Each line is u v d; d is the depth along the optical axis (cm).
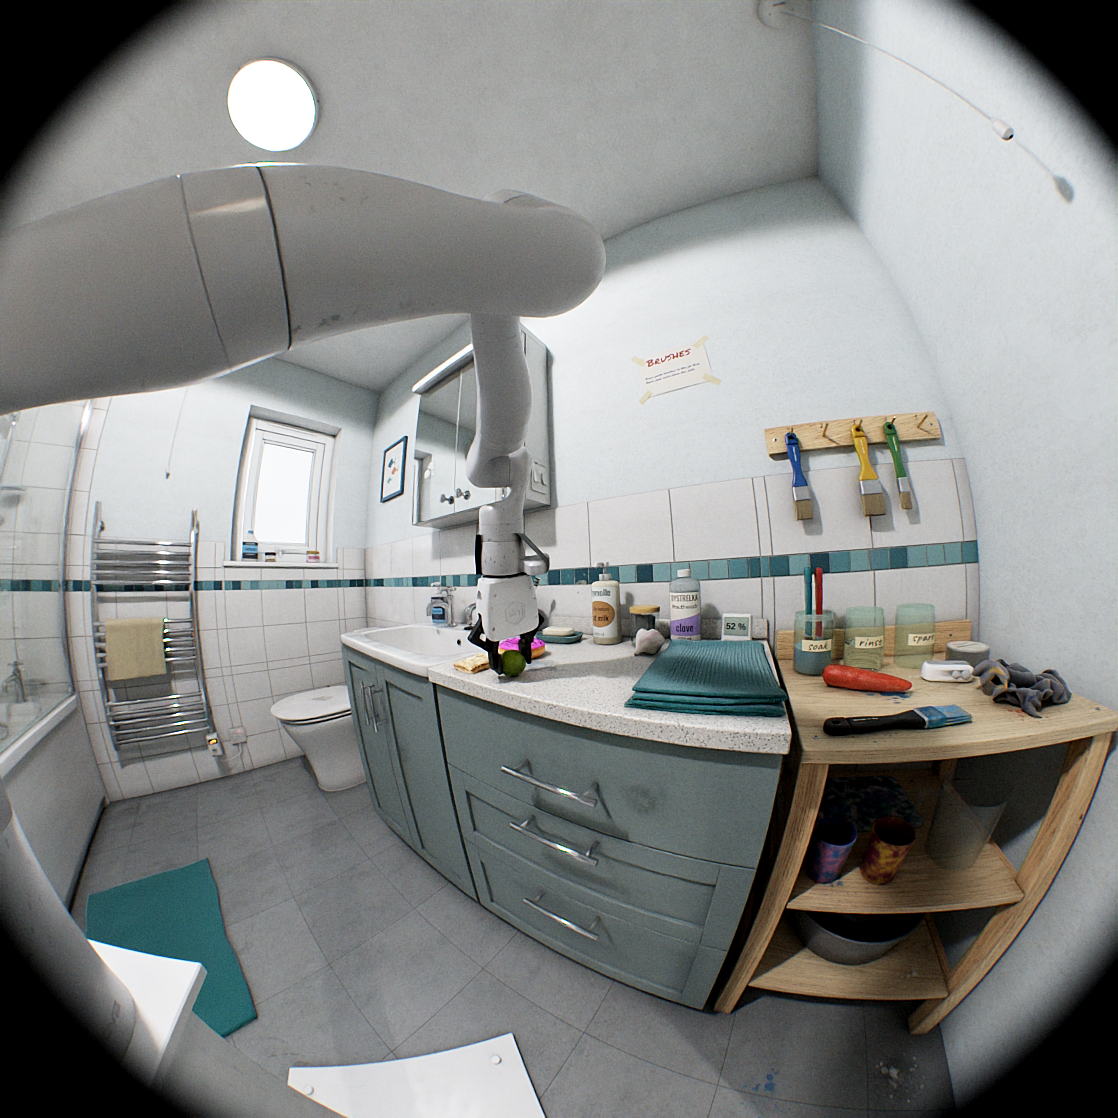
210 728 82.0
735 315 67.8
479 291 14.4
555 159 55.6
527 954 44.4
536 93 33.4
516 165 56.8
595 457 91.8
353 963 31.7
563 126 44.2
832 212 46.1
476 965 39.7
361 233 7.5
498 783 48.5
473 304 15.3
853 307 49.8
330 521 162.9
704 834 29.6
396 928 46.2
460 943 45.7
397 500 155.7
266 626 120.9
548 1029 24.3
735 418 70.1
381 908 51.5
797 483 59.3
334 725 105.0
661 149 50.3
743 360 67.9
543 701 41.5
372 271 9.1
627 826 35.2
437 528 130.3
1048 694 11.9
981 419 30.3
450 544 126.2
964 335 27.3
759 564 66.8
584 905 38.1
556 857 42.5
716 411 72.6
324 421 151.7
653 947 31.1
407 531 148.1
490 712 49.1
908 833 22.2
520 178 61.8
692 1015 24.4
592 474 92.2
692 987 25.1
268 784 91.7
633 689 38.8
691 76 25.4
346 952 34.0
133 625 59.1
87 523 45.1
